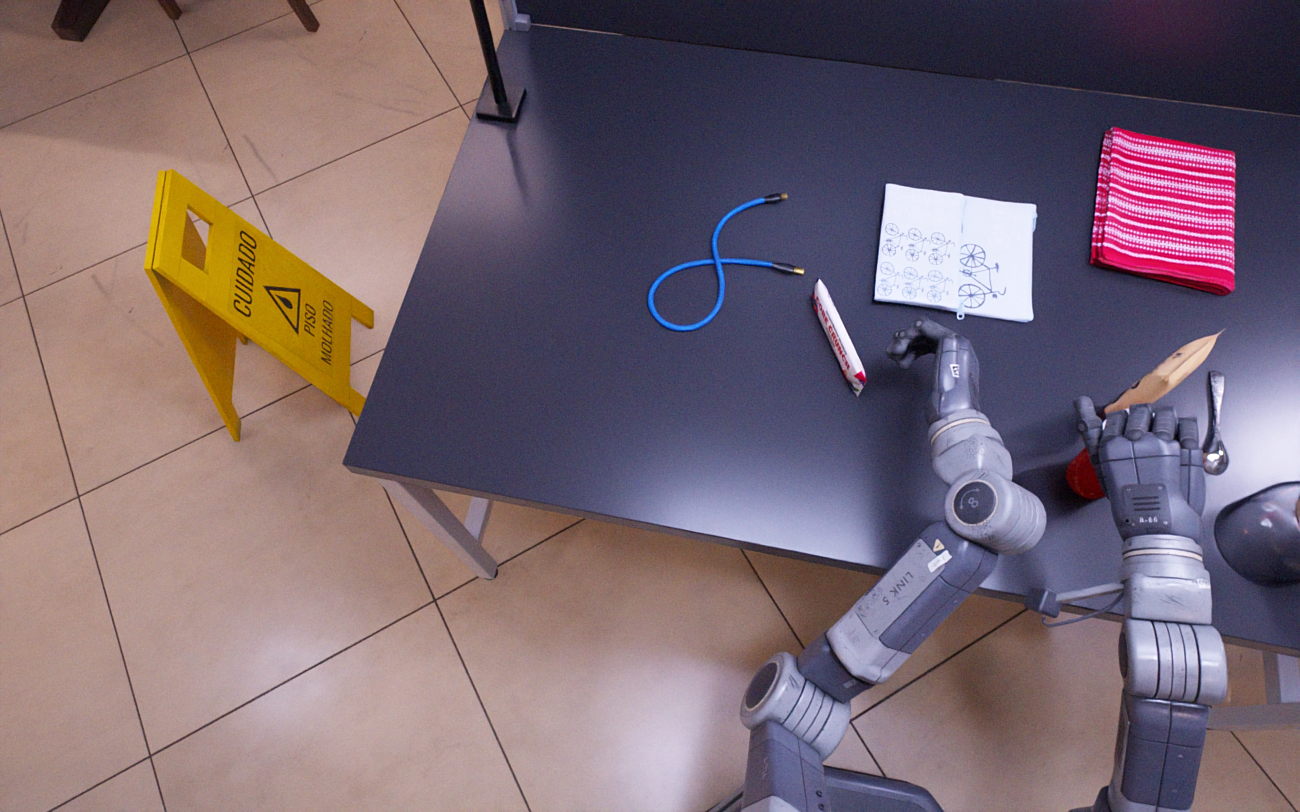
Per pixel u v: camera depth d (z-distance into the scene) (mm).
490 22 2238
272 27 2264
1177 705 659
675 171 1081
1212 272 959
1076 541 856
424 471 917
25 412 1789
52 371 1830
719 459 909
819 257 1016
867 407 929
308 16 2207
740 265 1015
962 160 1070
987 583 841
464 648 1542
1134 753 694
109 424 1769
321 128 2101
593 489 900
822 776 747
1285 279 977
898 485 889
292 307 1545
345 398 1657
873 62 1143
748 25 1129
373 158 2052
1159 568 665
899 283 977
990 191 1047
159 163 2073
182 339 1394
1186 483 680
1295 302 963
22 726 1514
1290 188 1031
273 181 2034
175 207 1292
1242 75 1042
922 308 980
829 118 1109
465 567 1607
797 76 1143
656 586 1577
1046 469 890
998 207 1024
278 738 1488
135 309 1891
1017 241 999
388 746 1475
